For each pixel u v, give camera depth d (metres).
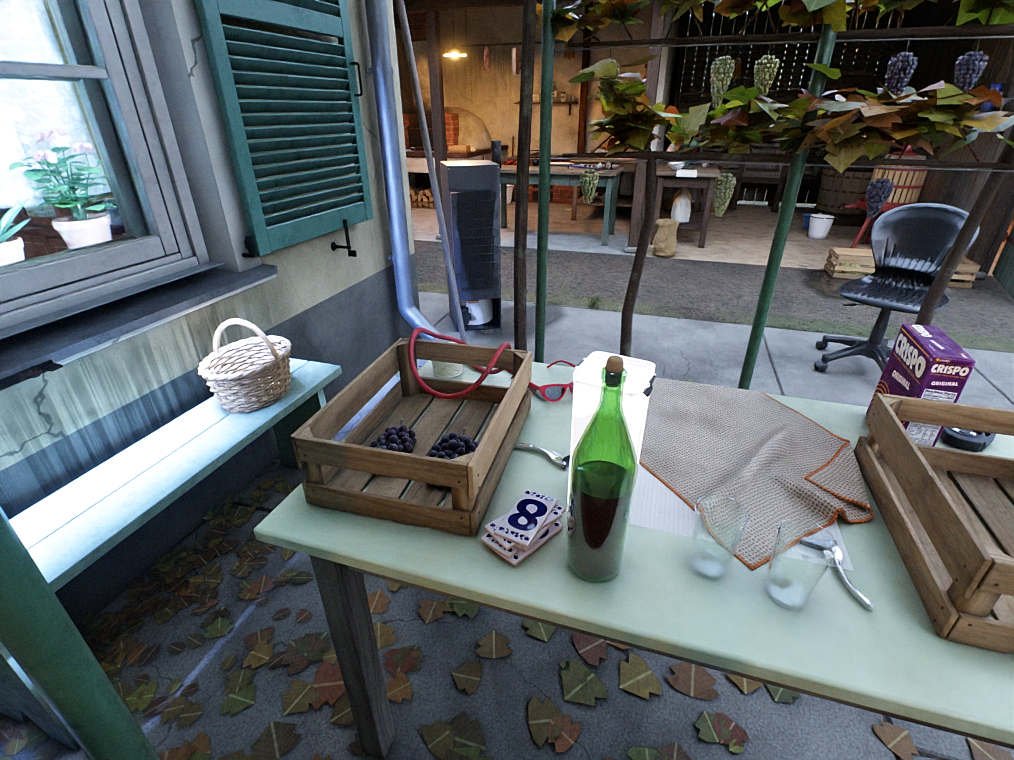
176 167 1.625
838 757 1.158
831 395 2.639
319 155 2.089
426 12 4.864
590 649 1.396
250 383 1.604
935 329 0.960
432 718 1.241
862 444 0.918
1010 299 3.971
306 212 2.063
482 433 1.019
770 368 2.918
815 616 0.655
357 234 2.514
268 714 1.250
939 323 3.524
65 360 1.281
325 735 1.206
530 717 1.239
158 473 1.380
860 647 0.616
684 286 4.280
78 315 1.437
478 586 0.700
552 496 0.863
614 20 1.871
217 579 1.609
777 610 0.663
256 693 1.295
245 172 1.733
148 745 0.652
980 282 4.365
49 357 1.241
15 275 1.268
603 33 7.555
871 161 1.847
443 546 0.765
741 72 7.285
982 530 0.775
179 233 1.684
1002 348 3.150
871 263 4.344
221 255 1.831
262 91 1.756
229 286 1.734
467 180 2.988
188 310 1.601
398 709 1.260
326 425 0.862
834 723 1.223
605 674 1.337
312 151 2.028
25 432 1.268
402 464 0.745
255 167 1.774
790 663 0.599
